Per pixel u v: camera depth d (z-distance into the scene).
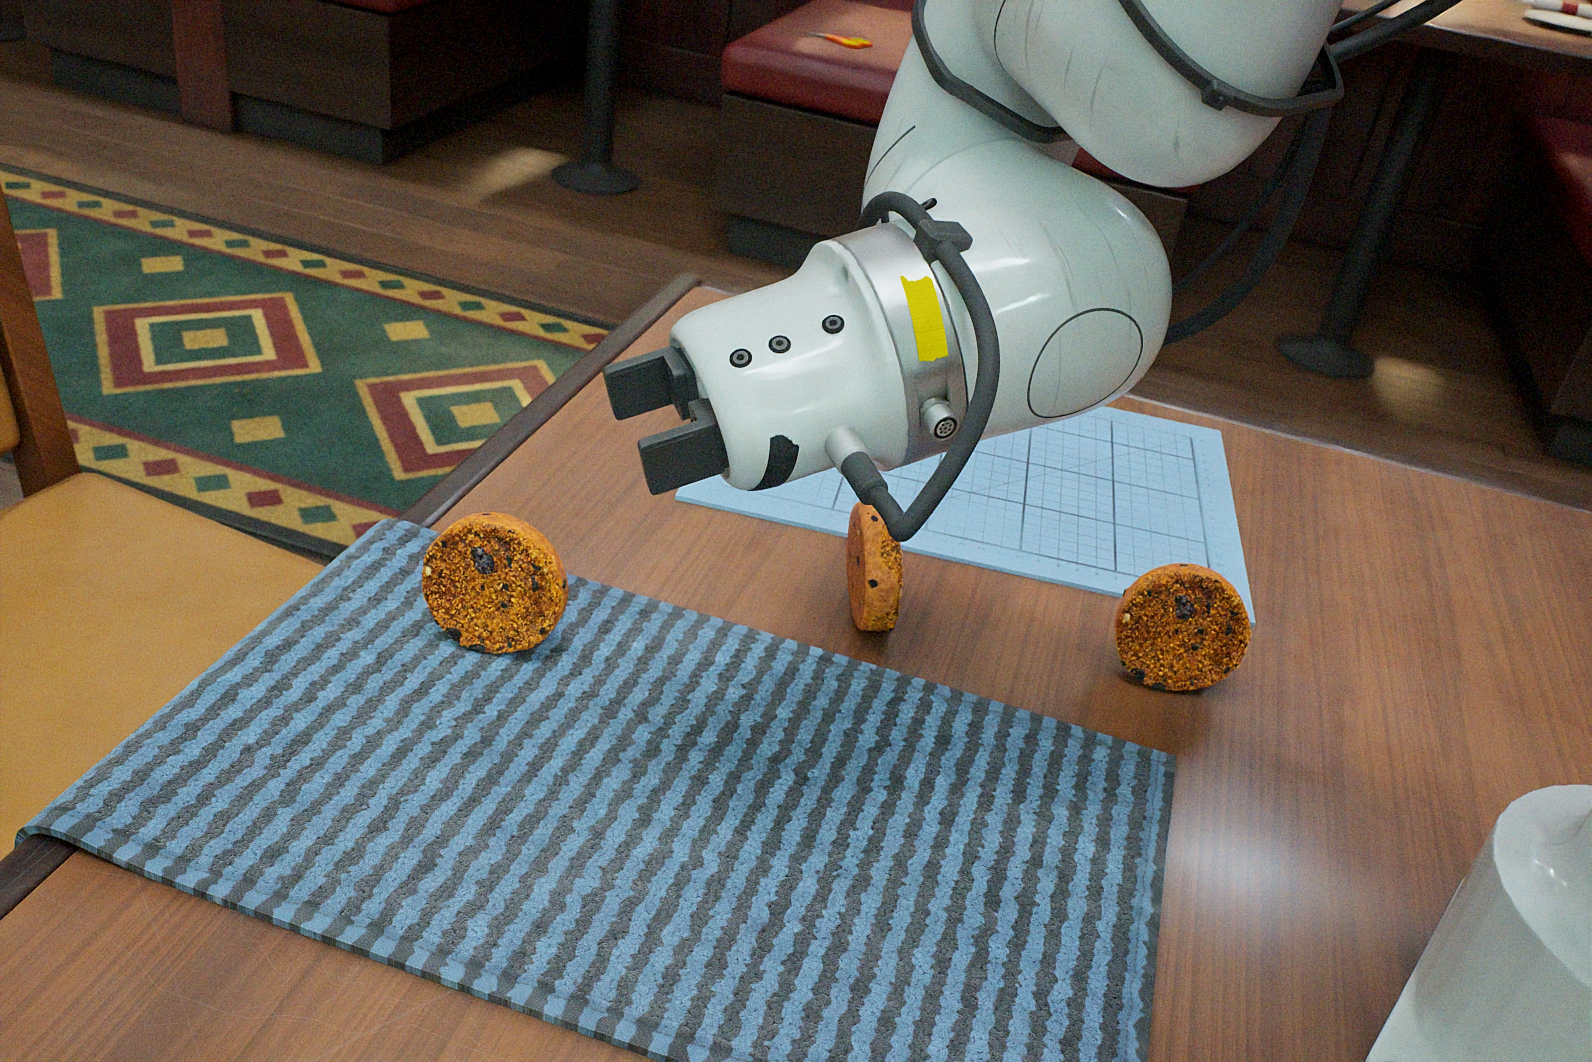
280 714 0.523
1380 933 0.514
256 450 2.102
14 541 1.050
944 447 0.443
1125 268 0.426
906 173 0.465
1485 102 3.531
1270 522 0.779
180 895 0.450
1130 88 0.378
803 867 0.495
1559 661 0.697
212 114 3.302
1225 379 2.905
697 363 0.420
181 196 2.932
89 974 0.420
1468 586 0.749
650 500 0.702
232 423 2.159
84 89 3.409
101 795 0.472
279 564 1.074
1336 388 2.951
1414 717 0.637
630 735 0.542
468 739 0.527
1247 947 0.499
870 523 0.603
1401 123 2.801
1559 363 2.758
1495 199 3.631
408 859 0.472
